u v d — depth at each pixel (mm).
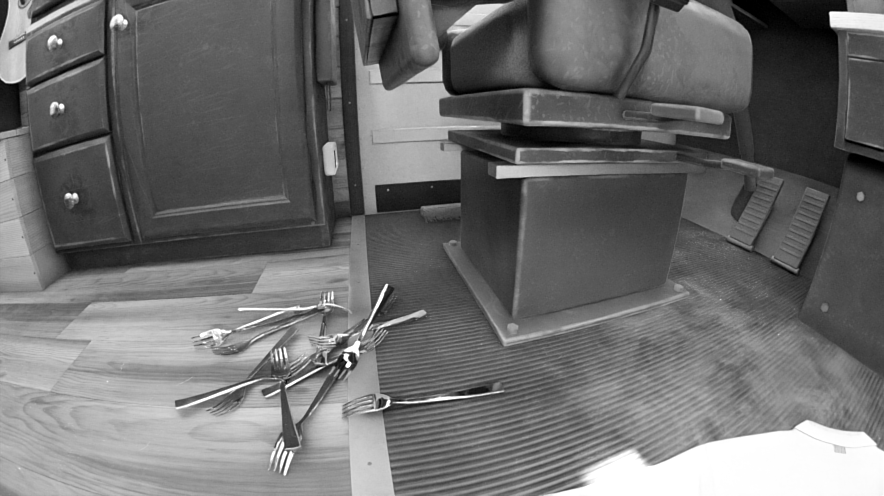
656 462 262
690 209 991
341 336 484
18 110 607
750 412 282
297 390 390
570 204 463
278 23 592
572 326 491
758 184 741
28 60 409
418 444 321
